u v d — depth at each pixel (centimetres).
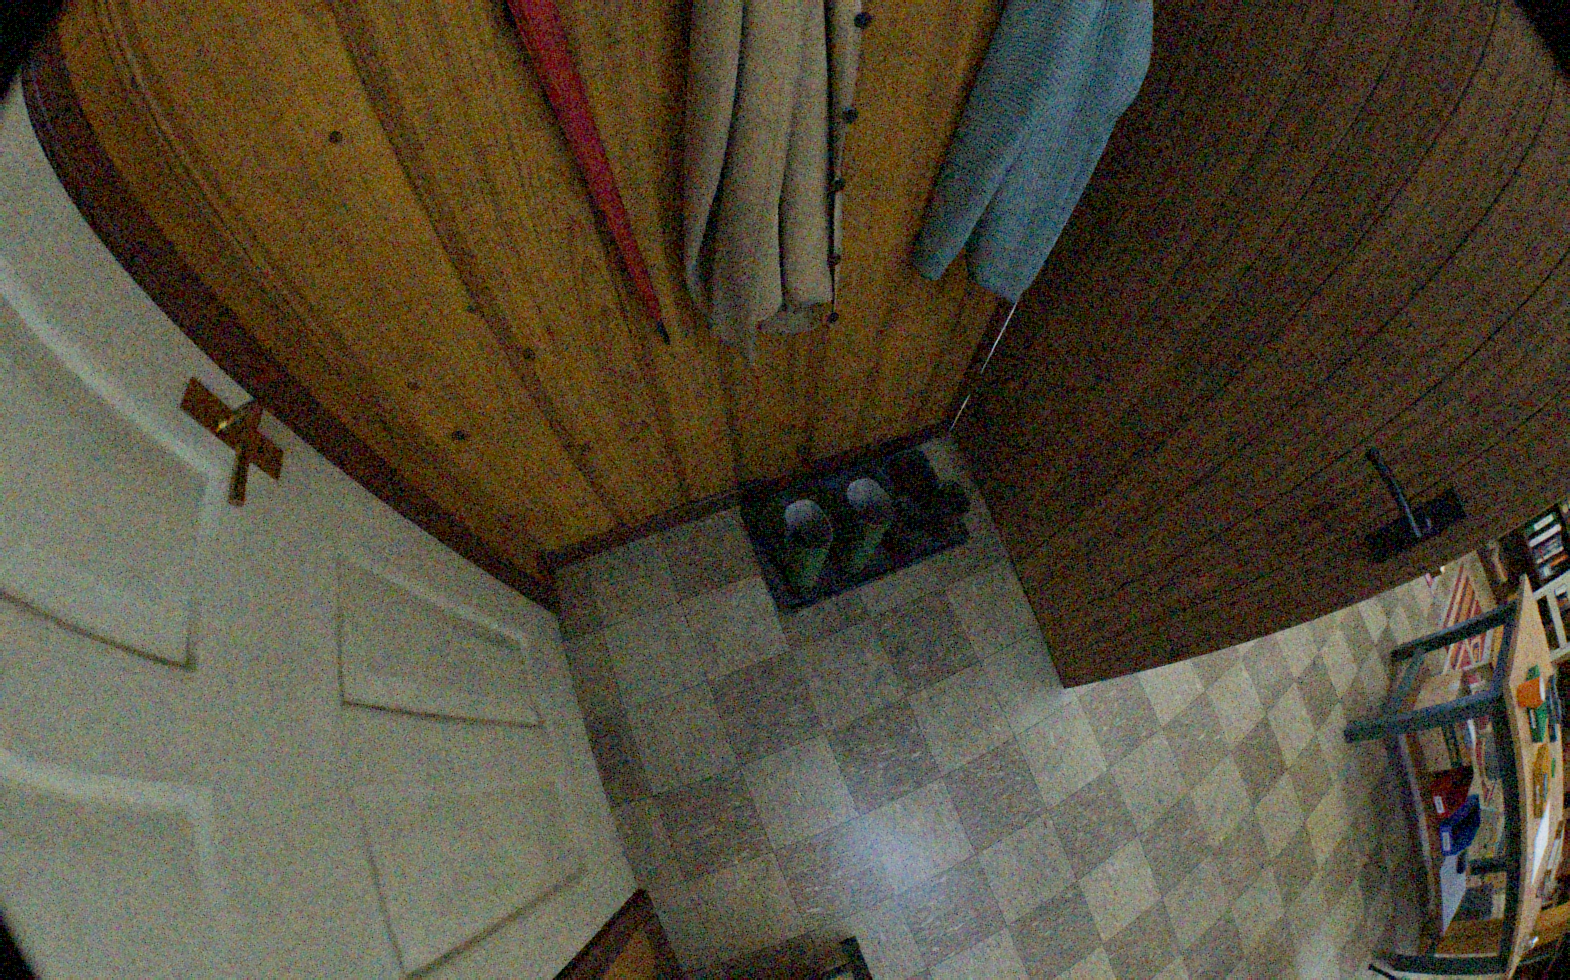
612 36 36.1
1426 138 16.8
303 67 22.7
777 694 119.7
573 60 34.1
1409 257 25.7
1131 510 86.3
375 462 58.6
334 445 49.6
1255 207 43.9
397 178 38.4
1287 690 117.6
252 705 27.3
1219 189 48.1
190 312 25.6
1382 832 88.4
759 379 98.4
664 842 102.5
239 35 15.5
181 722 19.1
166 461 23.7
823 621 128.3
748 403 104.1
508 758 71.1
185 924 11.0
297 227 35.5
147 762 14.6
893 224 74.1
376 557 55.2
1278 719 113.5
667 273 67.6
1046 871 99.5
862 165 62.0
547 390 77.6
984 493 143.7
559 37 31.2
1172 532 76.6
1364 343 35.4
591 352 74.8
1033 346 104.1
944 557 137.0
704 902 96.5
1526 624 50.1
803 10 30.1
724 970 88.9
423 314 54.7
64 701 9.0
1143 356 74.1
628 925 78.0
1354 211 30.4
